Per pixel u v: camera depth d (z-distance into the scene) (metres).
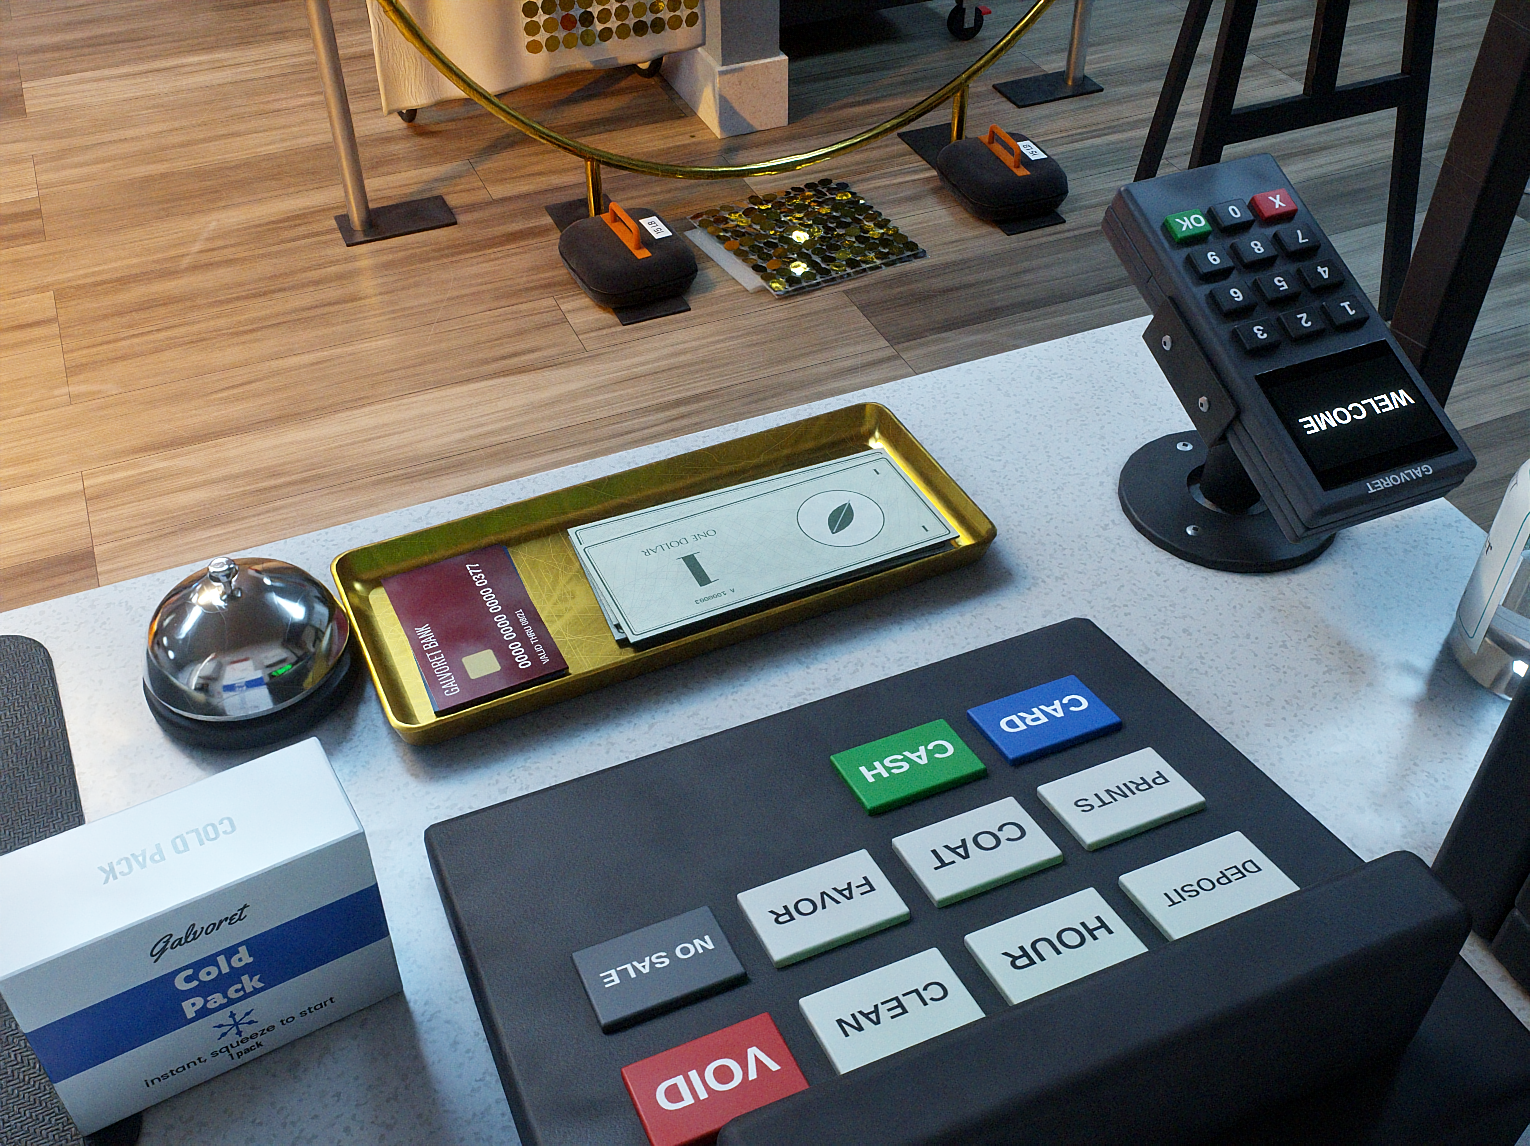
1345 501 0.579
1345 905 0.380
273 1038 0.484
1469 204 0.734
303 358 2.388
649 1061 0.424
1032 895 0.471
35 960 0.414
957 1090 0.343
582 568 0.659
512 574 0.651
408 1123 0.471
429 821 0.560
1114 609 0.642
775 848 0.498
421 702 0.600
